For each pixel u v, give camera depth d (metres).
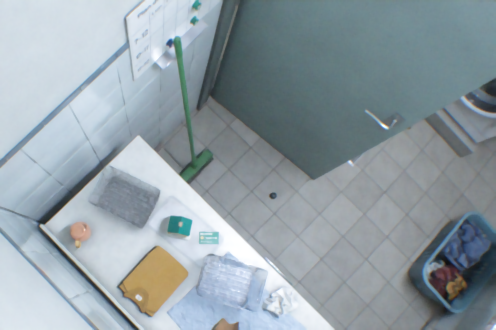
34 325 0.840
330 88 1.810
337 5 1.392
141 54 1.413
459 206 2.690
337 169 2.709
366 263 2.652
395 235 2.670
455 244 2.459
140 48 1.371
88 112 1.468
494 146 2.731
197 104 2.673
